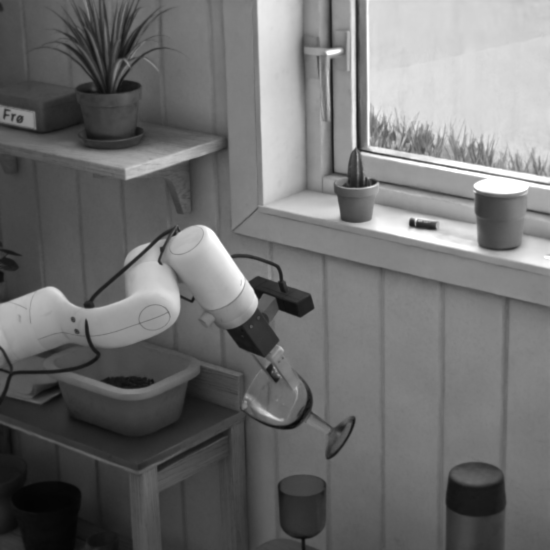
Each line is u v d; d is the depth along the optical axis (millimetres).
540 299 2369
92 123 2643
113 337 2175
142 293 2153
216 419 2820
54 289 2232
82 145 2676
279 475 2854
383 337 2612
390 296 2574
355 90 2681
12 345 2218
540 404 2440
